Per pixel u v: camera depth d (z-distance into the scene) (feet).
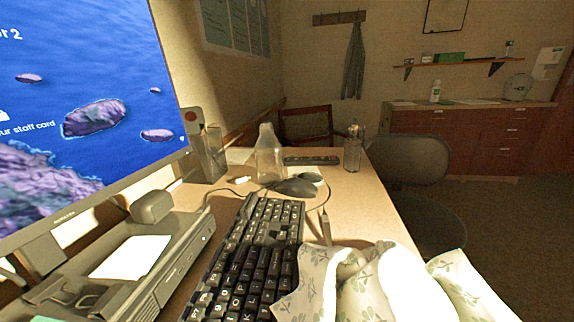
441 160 2.993
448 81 7.239
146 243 1.044
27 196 0.708
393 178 3.299
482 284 0.705
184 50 2.285
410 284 0.712
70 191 0.821
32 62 0.723
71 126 0.826
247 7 4.143
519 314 3.398
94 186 0.902
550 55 6.294
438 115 6.450
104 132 0.943
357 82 7.353
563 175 7.341
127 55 1.052
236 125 3.720
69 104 0.821
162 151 1.257
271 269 0.992
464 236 2.396
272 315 0.831
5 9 0.667
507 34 6.496
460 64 6.992
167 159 1.296
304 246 0.937
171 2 2.079
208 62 2.769
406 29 6.854
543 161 7.295
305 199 1.659
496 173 6.855
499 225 5.255
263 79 5.385
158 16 1.918
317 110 6.397
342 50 7.389
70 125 0.823
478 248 4.635
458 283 0.737
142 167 1.126
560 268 4.106
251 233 1.218
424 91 7.479
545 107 5.924
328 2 6.909
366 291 0.705
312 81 7.962
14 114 0.682
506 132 6.332
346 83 7.585
